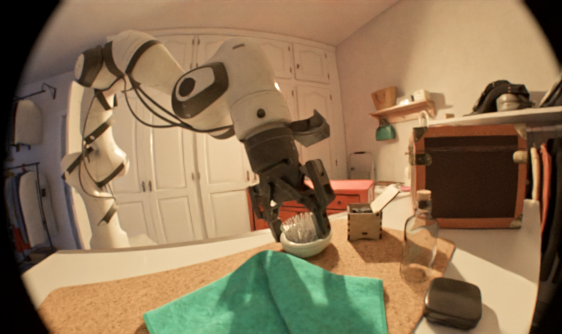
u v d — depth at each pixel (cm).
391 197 28.7
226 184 188.2
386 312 13.5
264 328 12.9
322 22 178.9
